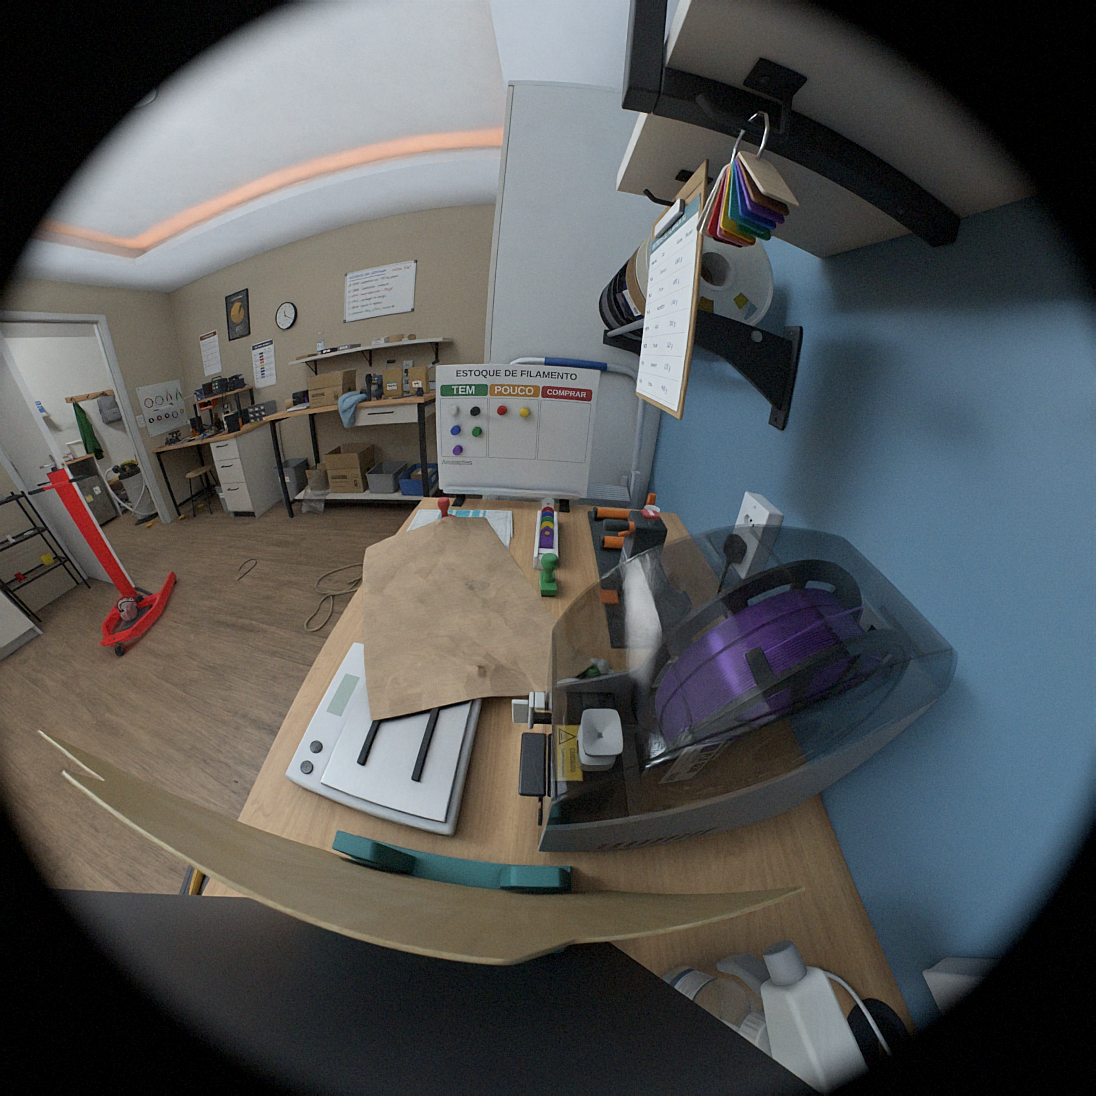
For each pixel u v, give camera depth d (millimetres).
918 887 96
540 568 602
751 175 85
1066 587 65
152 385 1544
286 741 265
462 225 1605
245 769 699
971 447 126
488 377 661
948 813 102
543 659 431
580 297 789
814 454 340
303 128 597
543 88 387
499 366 648
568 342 866
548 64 422
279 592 1522
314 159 816
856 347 232
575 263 729
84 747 451
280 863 51
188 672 921
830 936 115
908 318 157
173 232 884
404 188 1160
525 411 686
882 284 171
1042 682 70
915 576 188
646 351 326
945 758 120
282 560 1774
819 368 303
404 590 522
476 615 491
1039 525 81
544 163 536
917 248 122
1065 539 66
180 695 815
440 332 2077
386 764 257
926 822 115
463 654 405
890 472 217
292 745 263
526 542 677
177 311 1509
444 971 78
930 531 172
